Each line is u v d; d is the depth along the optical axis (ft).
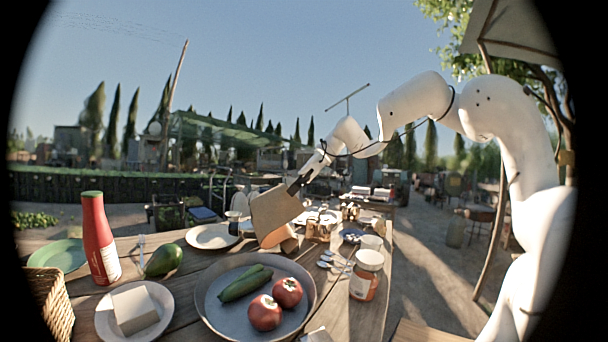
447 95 0.582
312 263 1.369
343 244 1.779
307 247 1.704
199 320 0.565
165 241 1.267
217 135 40.174
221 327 0.548
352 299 0.850
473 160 19.365
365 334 0.535
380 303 0.757
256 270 1.075
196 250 1.298
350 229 2.115
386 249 1.544
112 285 0.434
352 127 1.323
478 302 1.259
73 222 2.204
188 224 5.036
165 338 0.347
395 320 2.029
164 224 4.019
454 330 1.064
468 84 0.366
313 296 0.819
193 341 0.407
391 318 2.121
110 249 0.516
